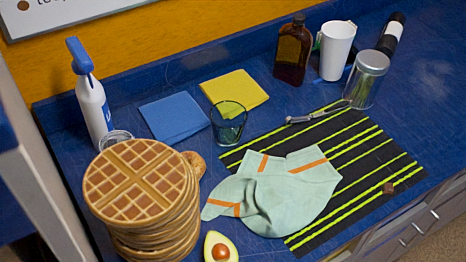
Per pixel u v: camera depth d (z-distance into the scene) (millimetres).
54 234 332
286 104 1169
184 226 787
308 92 1202
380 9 1473
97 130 955
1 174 261
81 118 1079
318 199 971
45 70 959
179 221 758
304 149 1069
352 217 961
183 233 817
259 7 1190
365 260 1373
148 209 700
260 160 1043
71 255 366
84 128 1078
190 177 766
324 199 971
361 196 997
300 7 1284
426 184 1030
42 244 1000
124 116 1110
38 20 854
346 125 1131
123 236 755
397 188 1016
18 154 256
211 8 1097
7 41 852
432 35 1398
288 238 920
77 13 889
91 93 877
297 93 1198
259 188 935
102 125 946
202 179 1003
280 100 1177
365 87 1107
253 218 927
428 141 1115
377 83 1100
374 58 1089
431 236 1967
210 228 927
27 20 842
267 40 1263
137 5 955
